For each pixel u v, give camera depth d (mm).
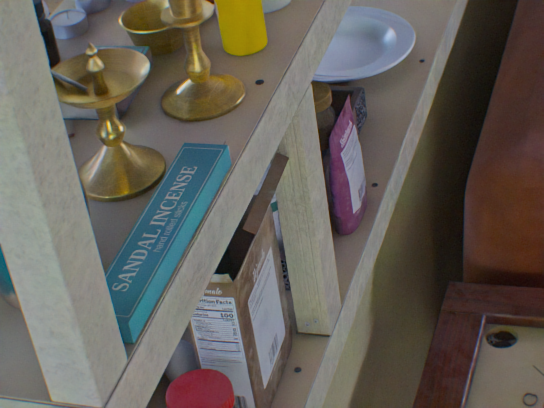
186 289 1018
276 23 1306
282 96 1221
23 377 921
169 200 1041
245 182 1136
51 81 783
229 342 1275
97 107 1040
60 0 2362
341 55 1932
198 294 1044
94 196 1089
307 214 1350
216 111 1173
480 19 2538
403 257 1979
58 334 849
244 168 1131
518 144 1825
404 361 2040
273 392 1373
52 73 1071
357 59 1918
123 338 934
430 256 2188
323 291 1409
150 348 956
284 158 1284
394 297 1937
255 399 1317
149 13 1316
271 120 1194
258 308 1305
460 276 2497
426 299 2180
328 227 1406
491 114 1949
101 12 1383
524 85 1956
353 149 1565
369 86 1873
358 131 1763
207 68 1177
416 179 2035
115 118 1083
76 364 862
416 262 2078
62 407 896
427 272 2172
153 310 962
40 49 767
